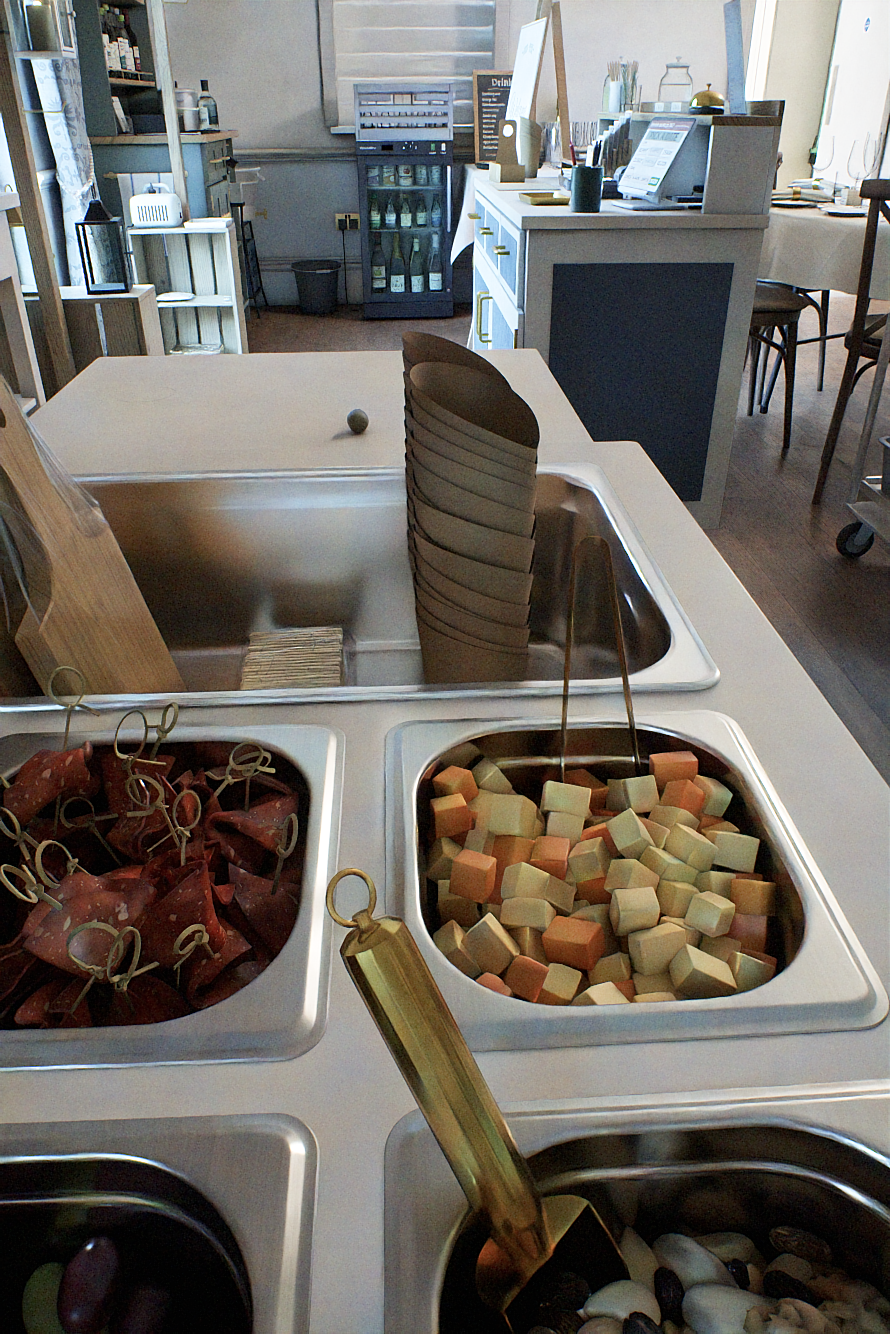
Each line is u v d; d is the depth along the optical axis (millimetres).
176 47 4905
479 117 4928
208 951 324
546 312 2100
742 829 383
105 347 3918
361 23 5036
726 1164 262
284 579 742
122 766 357
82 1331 239
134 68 4393
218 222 3784
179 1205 251
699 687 447
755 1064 274
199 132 3941
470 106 5306
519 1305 246
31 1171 248
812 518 2700
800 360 4364
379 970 214
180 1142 249
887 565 2425
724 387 2211
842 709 1851
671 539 603
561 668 746
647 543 598
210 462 736
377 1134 256
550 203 2174
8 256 2164
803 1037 281
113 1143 249
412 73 5189
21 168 2207
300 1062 275
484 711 434
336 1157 250
